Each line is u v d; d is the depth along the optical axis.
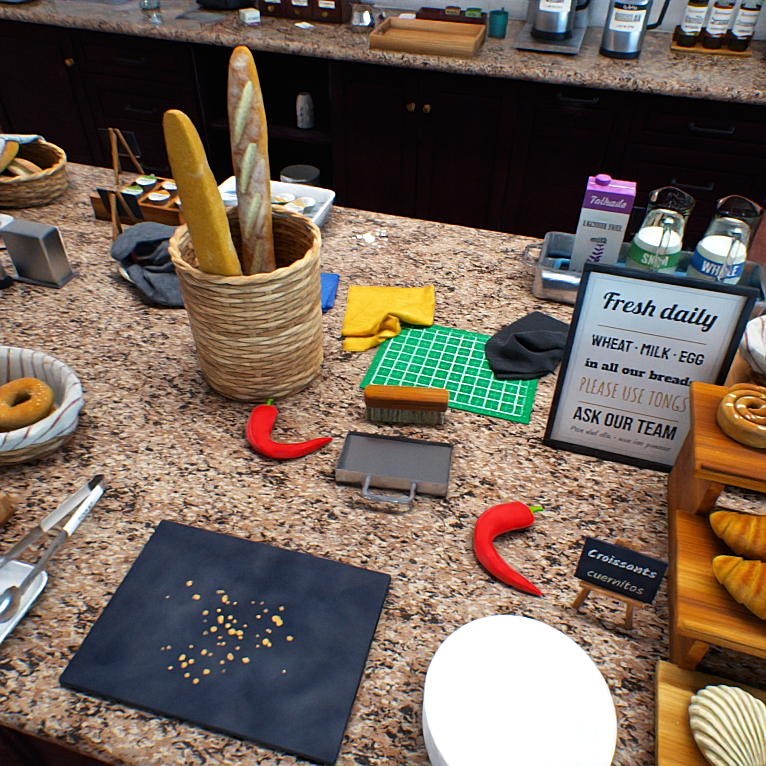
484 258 1.531
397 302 1.375
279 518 0.981
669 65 2.601
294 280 1.034
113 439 1.095
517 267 1.504
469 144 2.847
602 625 0.864
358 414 1.146
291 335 1.096
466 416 1.146
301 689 0.788
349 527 0.971
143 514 0.984
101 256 1.512
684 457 0.969
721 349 0.946
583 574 0.845
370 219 1.661
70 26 3.013
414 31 2.886
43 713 0.776
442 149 2.896
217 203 0.911
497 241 1.589
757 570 0.738
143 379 1.205
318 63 3.469
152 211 1.572
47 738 0.775
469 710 0.720
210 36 2.849
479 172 2.912
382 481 1.014
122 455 1.069
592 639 0.850
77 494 0.988
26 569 0.892
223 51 3.225
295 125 3.211
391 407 1.106
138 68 3.090
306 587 0.887
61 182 1.705
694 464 0.817
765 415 0.834
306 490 1.021
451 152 2.892
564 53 2.705
